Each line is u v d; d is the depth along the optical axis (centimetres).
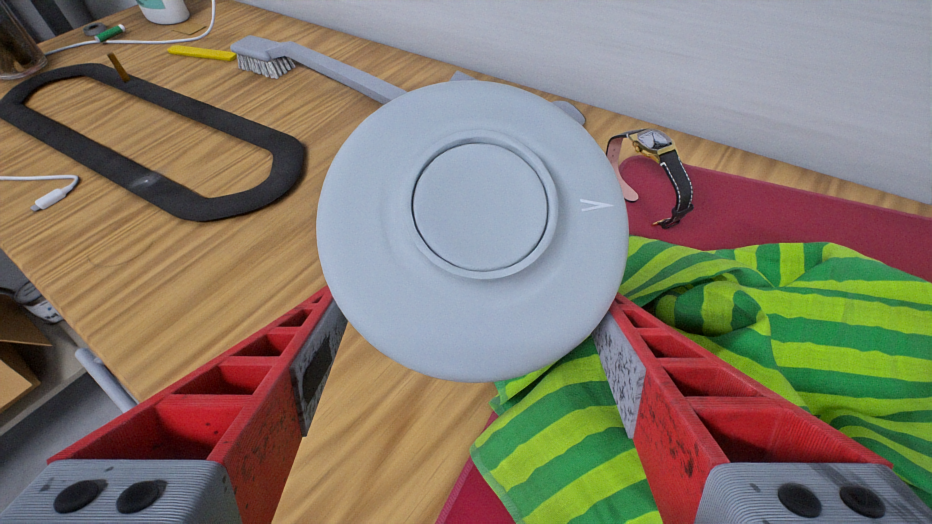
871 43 34.2
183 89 60.7
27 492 6.0
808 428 7.2
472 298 9.6
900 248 34.4
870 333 28.9
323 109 54.6
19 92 62.0
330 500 27.0
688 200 34.2
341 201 10.0
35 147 54.5
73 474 6.2
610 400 27.1
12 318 123.7
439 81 56.5
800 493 5.9
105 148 51.5
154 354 34.5
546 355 9.8
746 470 6.3
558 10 46.9
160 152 51.7
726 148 44.1
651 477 8.5
